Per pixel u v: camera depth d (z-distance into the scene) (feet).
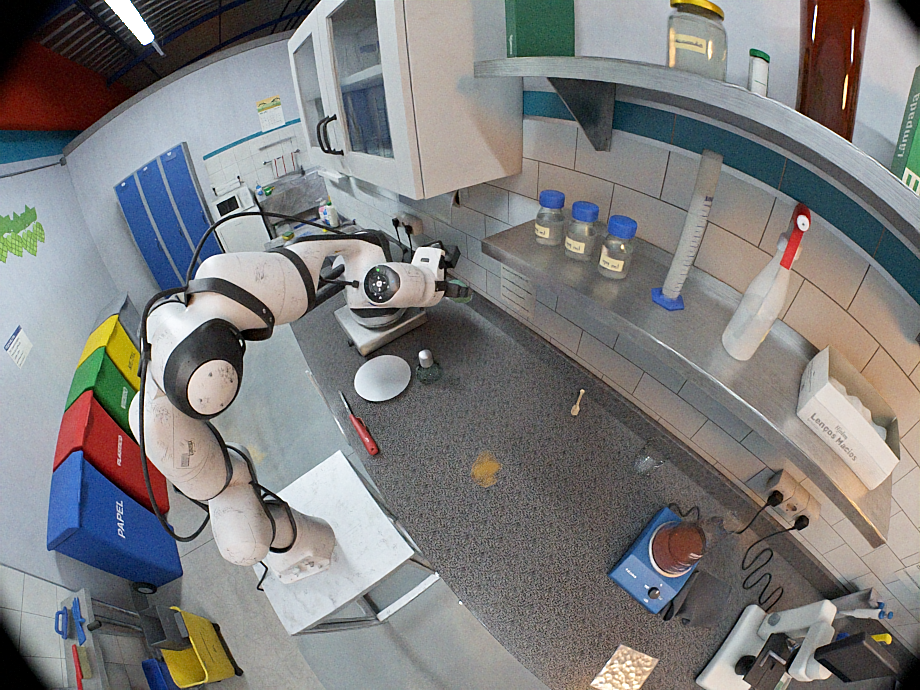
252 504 1.405
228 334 0.974
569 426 2.763
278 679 2.480
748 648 0.929
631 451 2.526
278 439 5.944
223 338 0.933
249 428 6.119
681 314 1.430
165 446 0.849
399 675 2.936
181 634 1.908
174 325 0.856
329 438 5.986
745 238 1.248
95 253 5.674
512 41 1.082
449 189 1.994
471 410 2.947
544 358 3.263
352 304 1.982
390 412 2.963
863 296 0.709
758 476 1.688
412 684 2.831
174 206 7.185
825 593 0.913
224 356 0.915
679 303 1.458
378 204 4.893
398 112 1.528
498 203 2.730
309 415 6.387
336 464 2.784
